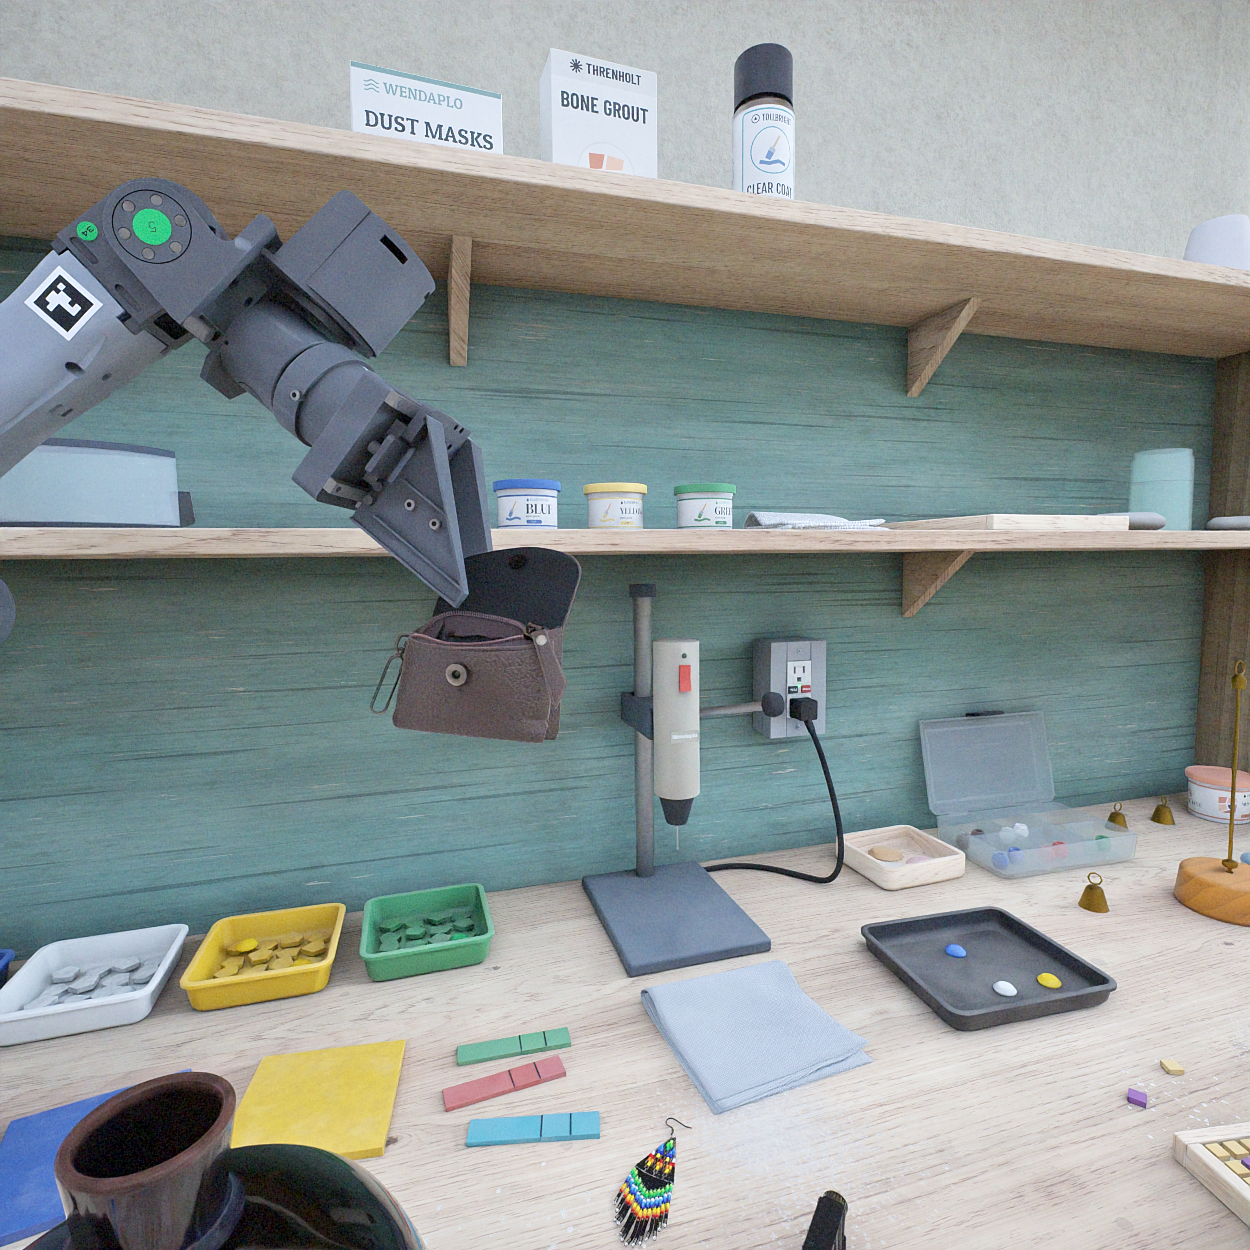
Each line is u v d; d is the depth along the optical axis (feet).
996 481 3.309
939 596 3.266
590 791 2.845
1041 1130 1.583
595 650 2.805
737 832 3.055
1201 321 3.066
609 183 1.950
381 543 1.285
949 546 2.375
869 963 2.244
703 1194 1.433
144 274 1.220
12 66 2.176
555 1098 1.694
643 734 2.525
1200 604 3.760
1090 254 2.451
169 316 1.346
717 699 2.977
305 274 1.305
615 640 2.826
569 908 2.623
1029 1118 1.617
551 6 2.622
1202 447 3.675
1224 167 3.647
